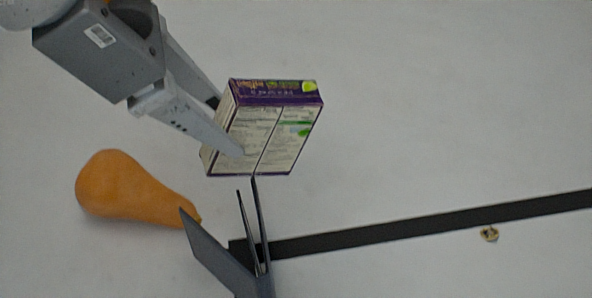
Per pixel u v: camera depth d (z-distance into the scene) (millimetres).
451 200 892
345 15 1044
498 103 956
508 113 947
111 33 564
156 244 887
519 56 991
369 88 980
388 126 949
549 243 857
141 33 592
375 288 843
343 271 855
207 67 1013
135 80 601
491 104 956
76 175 941
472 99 961
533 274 840
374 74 990
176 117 641
